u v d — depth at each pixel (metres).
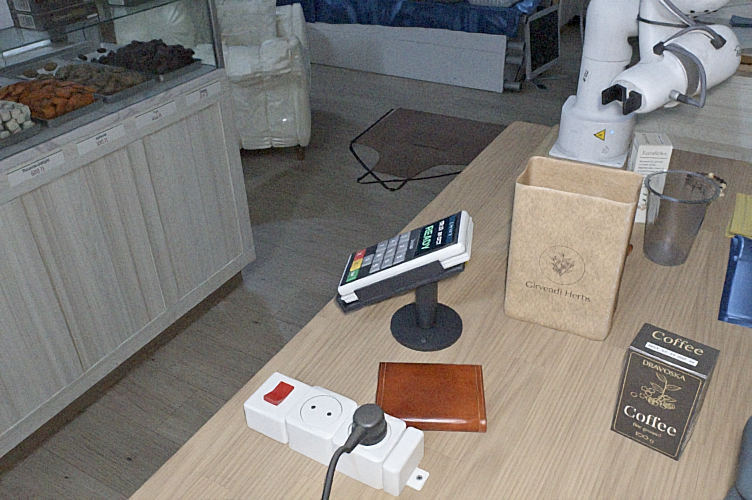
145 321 2.030
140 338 2.022
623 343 0.786
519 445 0.662
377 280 0.744
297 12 3.632
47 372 1.758
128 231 1.880
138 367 2.107
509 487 0.620
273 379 0.699
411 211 2.910
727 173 1.151
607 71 1.093
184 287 2.147
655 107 0.807
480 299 0.865
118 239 1.856
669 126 1.696
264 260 2.610
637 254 0.945
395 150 3.451
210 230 2.189
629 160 1.005
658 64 0.814
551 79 4.336
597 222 0.712
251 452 0.663
